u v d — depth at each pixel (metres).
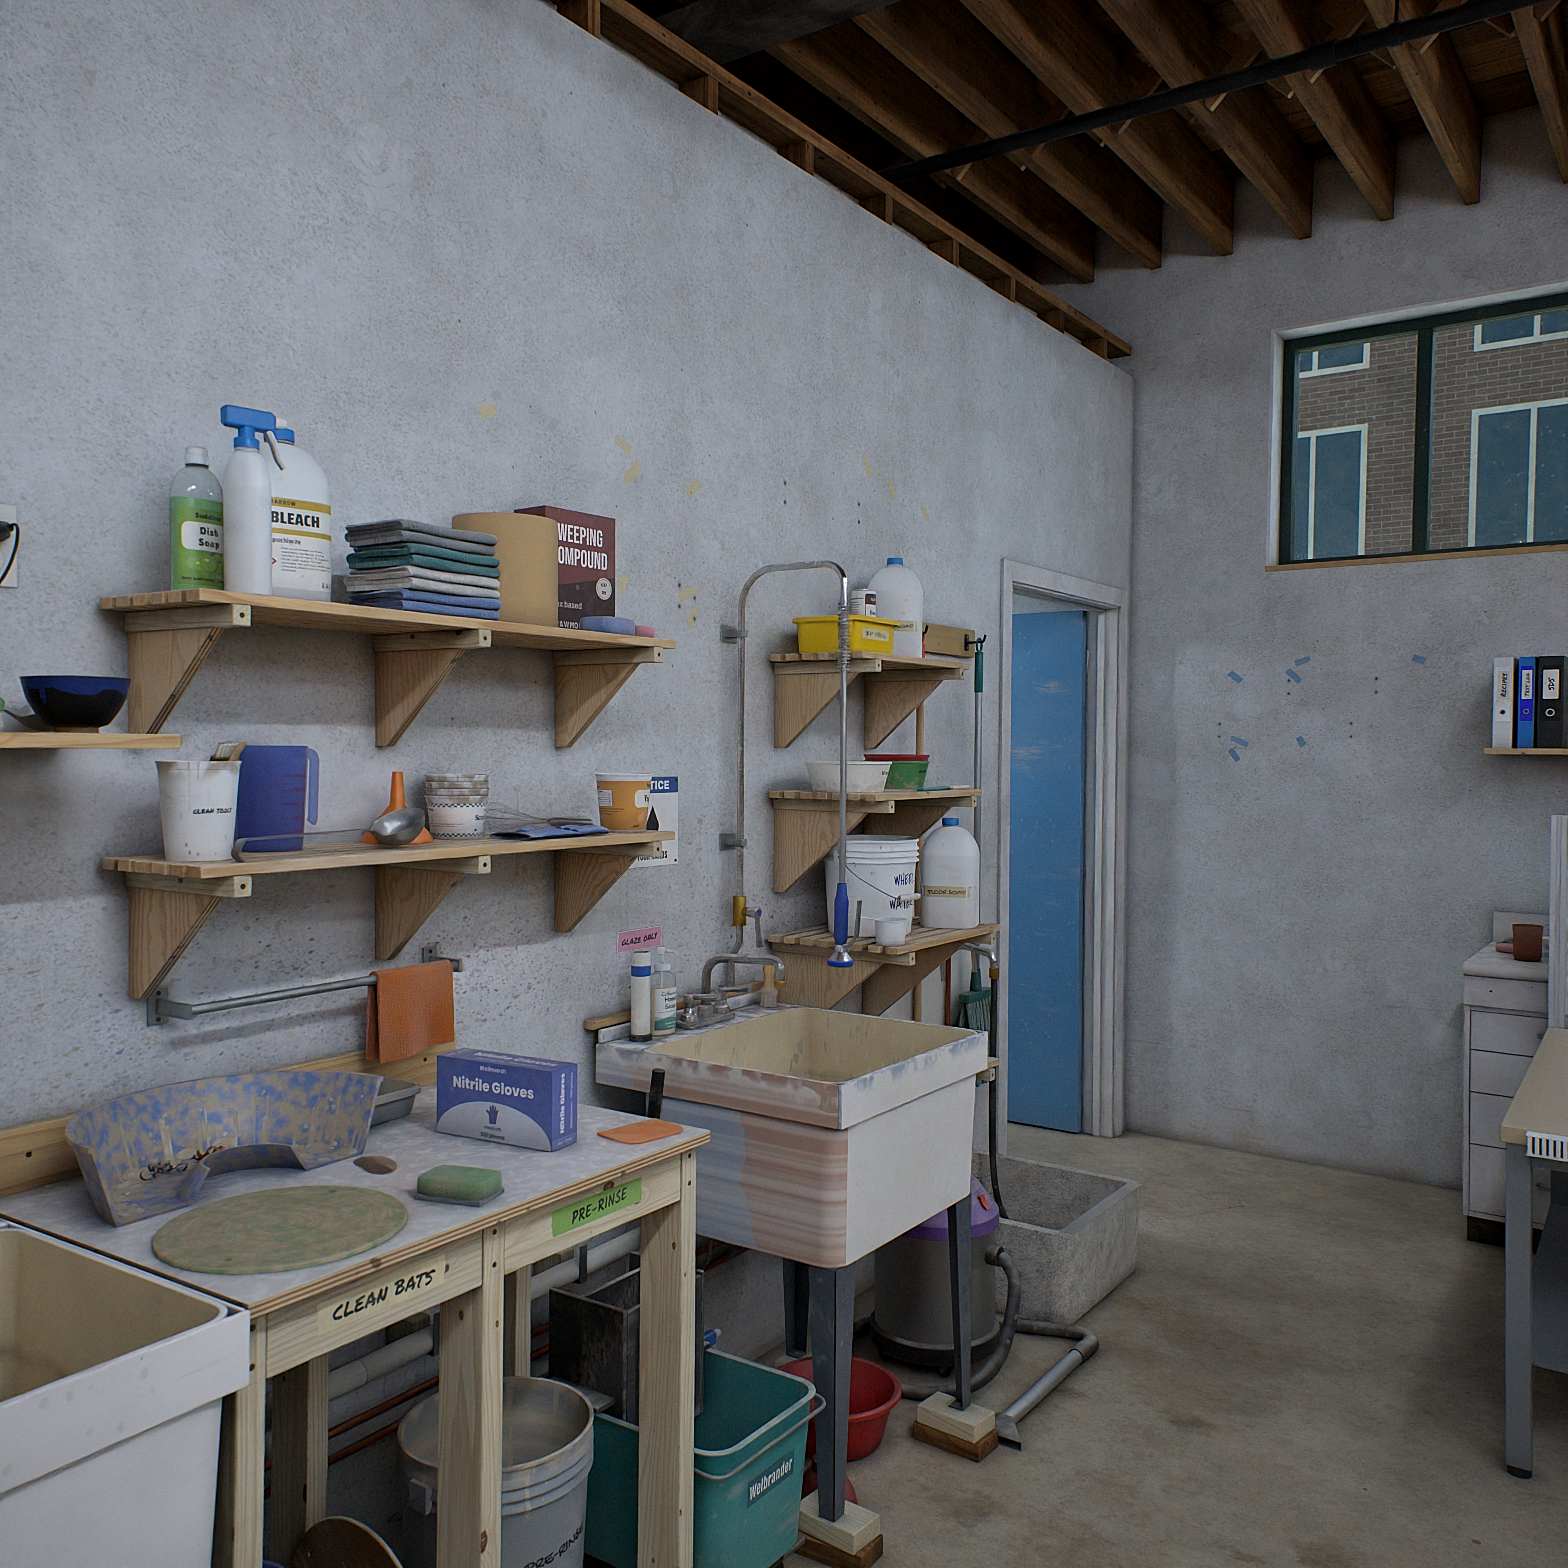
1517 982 4.182
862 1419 2.917
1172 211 5.365
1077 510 5.022
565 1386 2.315
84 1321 1.702
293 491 2.089
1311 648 5.092
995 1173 4.081
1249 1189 4.808
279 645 2.284
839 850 3.118
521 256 2.719
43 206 1.968
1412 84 3.931
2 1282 1.795
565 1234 2.012
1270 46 3.728
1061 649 5.454
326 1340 1.675
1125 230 5.077
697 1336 2.632
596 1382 2.494
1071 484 4.972
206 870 1.895
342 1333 1.694
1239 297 5.224
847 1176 2.592
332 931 2.381
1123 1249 3.954
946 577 4.203
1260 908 5.210
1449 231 4.821
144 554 2.092
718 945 3.288
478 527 2.429
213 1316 1.556
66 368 1.995
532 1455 2.339
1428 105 4.057
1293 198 4.866
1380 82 4.502
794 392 3.508
